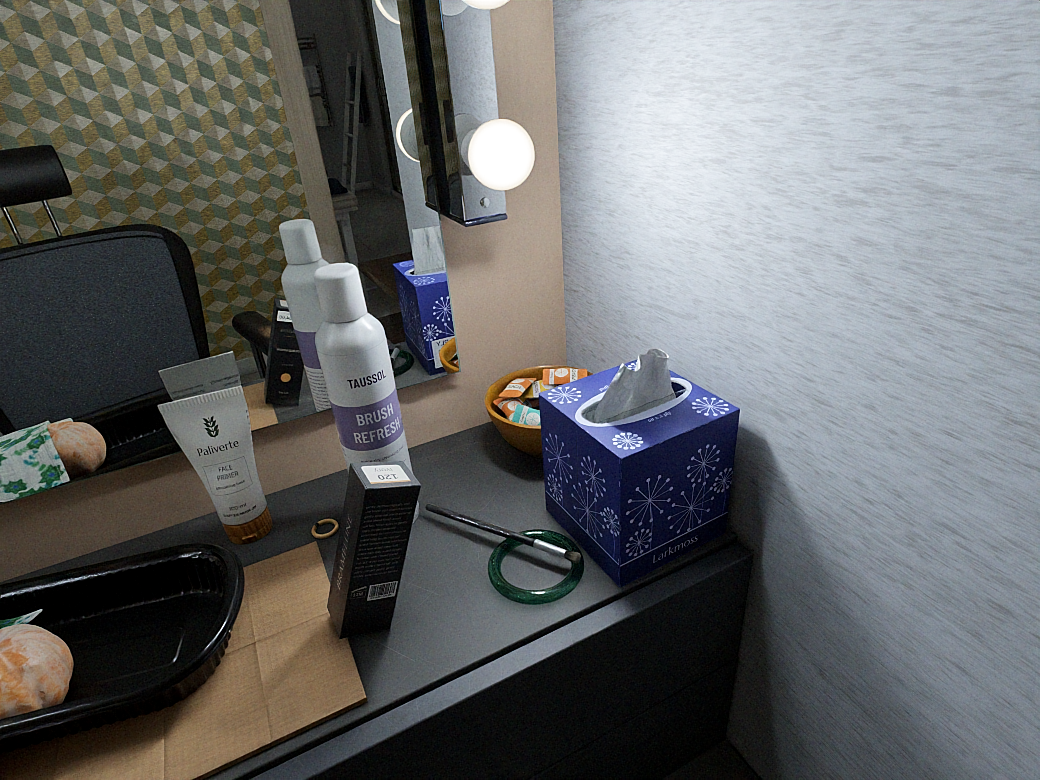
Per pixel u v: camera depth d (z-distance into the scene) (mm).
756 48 371
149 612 478
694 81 422
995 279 290
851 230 349
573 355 697
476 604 470
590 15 502
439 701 406
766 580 504
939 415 334
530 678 430
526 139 454
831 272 368
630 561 467
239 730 389
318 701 403
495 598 474
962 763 384
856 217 344
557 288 669
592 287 619
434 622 458
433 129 528
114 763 376
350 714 399
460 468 624
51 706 369
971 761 377
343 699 403
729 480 490
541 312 673
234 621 422
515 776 472
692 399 475
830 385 392
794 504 451
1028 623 322
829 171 351
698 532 498
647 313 547
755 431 466
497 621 455
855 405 380
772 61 364
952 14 276
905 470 362
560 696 456
